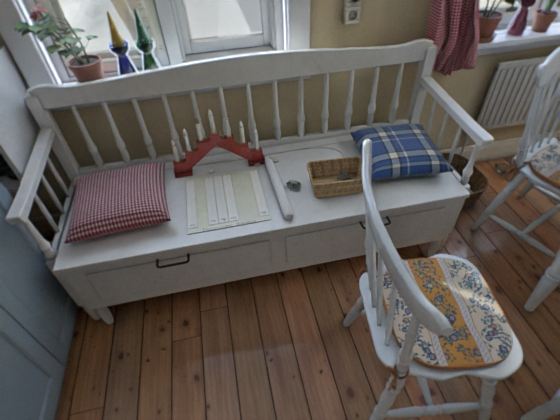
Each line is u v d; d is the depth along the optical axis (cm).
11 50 146.5
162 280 155.4
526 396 143.2
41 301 141.1
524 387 145.6
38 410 128.1
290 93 186.4
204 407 143.9
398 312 118.5
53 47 139.8
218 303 176.5
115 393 148.8
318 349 158.8
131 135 183.2
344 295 177.4
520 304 171.2
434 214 165.1
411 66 191.0
